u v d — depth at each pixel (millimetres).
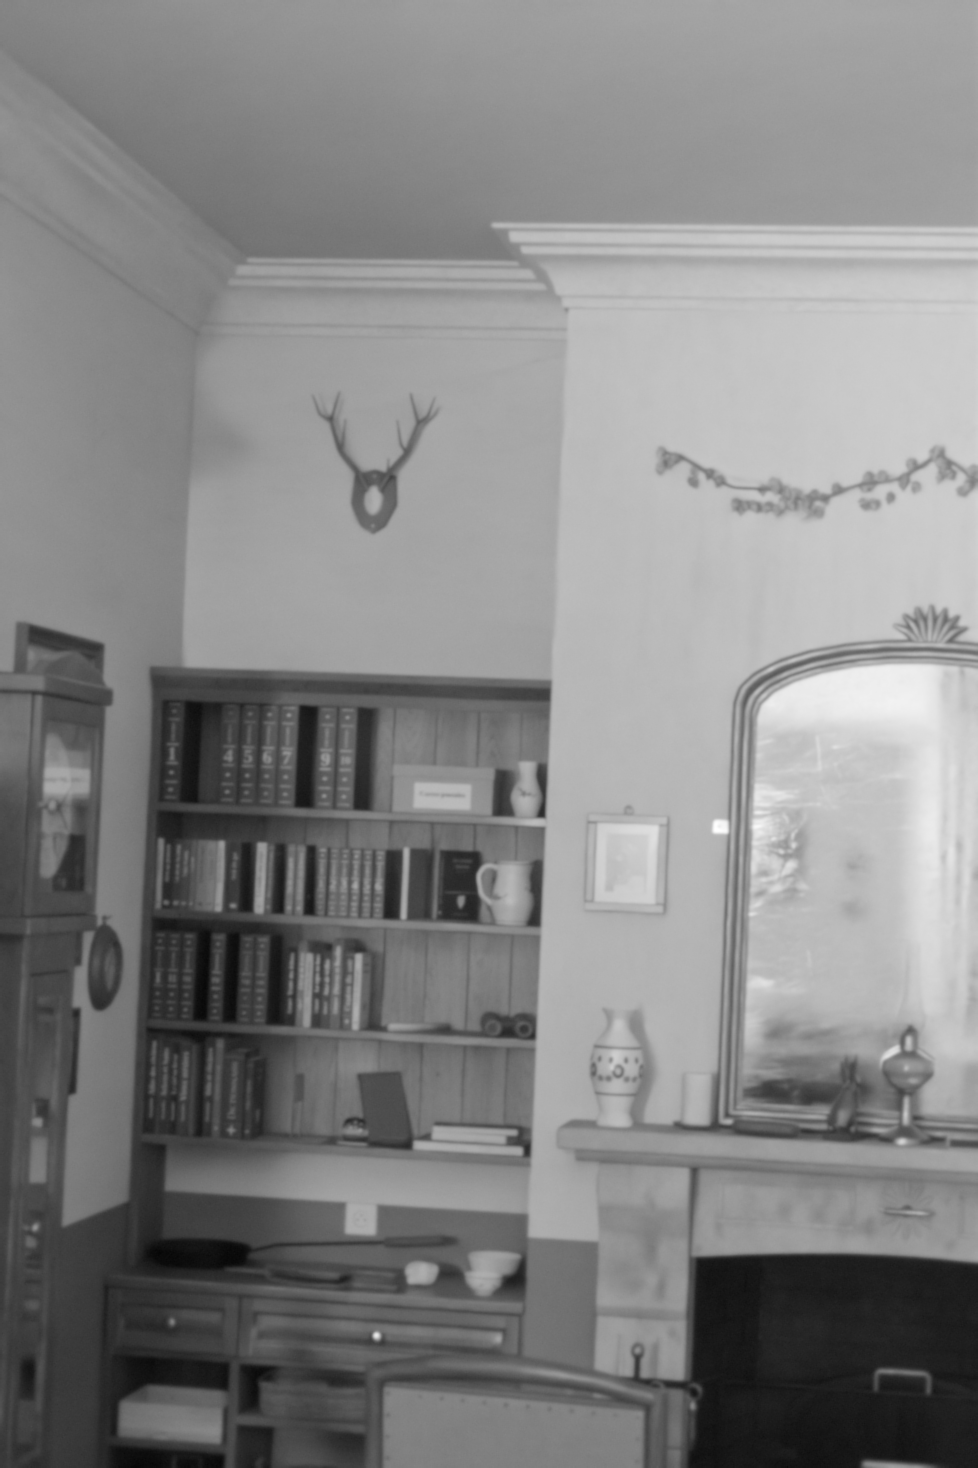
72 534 6789
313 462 7735
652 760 7110
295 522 7736
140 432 7307
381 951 7637
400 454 7699
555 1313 7091
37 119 6060
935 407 7040
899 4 5122
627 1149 6836
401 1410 5318
